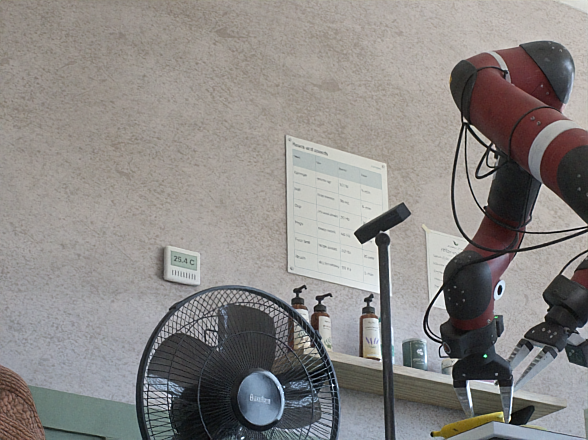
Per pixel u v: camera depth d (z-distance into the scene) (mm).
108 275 3585
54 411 3379
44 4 3737
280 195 3943
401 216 2812
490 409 4026
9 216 3492
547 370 4255
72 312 3499
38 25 3708
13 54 3641
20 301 3435
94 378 3474
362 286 3987
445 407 4002
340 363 3678
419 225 4171
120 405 3476
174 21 3942
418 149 4263
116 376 3507
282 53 4107
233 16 4056
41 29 3709
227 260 3785
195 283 3690
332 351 3666
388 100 4262
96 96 3733
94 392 3462
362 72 4244
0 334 3381
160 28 3910
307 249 3928
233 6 4068
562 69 2748
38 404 3363
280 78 4074
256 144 3955
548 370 4258
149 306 3618
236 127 3938
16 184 3529
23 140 3578
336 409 3210
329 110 4131
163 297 3648
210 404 3114
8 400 1700
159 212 3722
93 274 3563
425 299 4095
